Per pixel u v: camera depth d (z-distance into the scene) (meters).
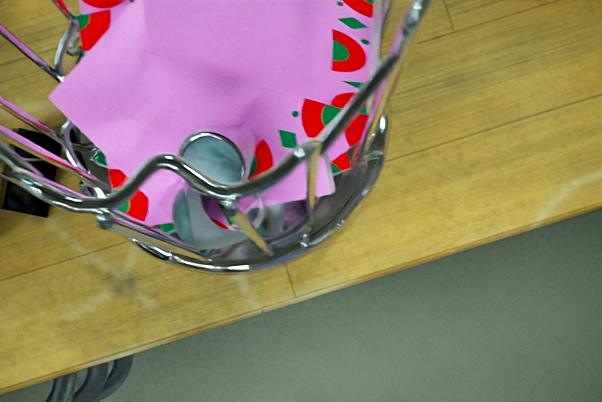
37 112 0.651
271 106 0.545
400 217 0.648
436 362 1.598
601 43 0.651
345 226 0.645
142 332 0.646
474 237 0.647
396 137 0.650
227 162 0.520
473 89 0.651
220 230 0.534
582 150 0.649
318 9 0.491
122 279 0.647
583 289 1.601
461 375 1.597
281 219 0.572
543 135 0.649
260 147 0.547
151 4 0.518
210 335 1.600
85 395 0.904
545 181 0.648
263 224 0.573
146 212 0.568
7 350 0.646
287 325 1.600
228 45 0.524
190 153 0.522
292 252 0.640
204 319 0.646
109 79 0.555
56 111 0.651
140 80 0.552
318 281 0.647
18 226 0.648
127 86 0.554
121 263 0.647
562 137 0.649
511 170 0.649
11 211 0.649
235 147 0.521
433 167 0.649
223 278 0.647
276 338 1.600
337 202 0.640
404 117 0.650
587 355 1.598
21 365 0.645
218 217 0.553
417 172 0.649
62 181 0.649
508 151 0.649
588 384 1.596
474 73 0.651
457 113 0.650
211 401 1.597
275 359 1.599
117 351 0.646
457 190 0.648
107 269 0.647
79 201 0.296
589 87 0.650
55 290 0.647
